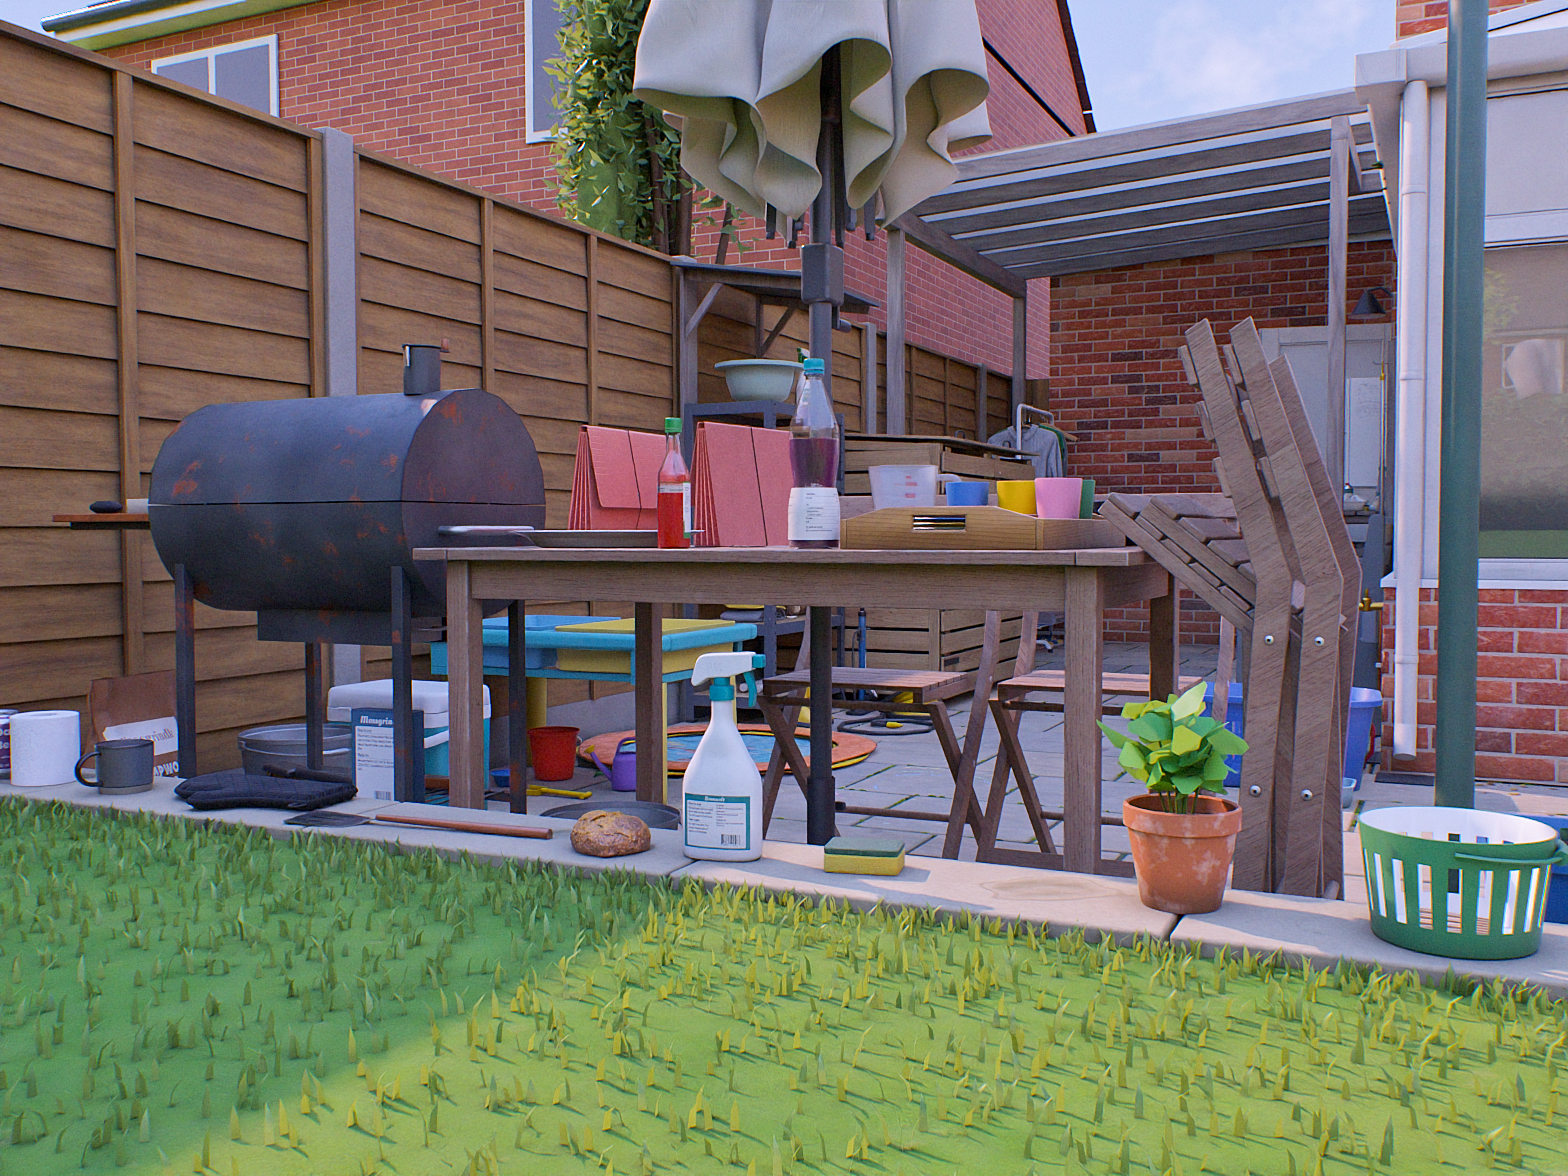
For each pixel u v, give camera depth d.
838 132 2.427
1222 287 8.950
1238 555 1.911
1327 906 1.570
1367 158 7.053
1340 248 6.137
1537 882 1.369
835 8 2.031
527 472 2.745
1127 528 1.917
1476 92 1.574
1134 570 2.151
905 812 3.014
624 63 6.989
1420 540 4.223
